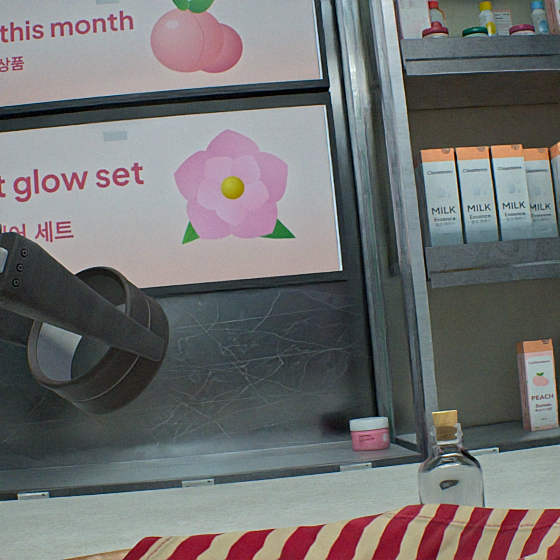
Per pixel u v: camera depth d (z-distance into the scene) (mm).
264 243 1920
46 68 1918
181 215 1913
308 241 1926
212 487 1244
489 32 1802
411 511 461
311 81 1945
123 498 1199
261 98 1935
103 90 1922
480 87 1849
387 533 454
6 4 1921
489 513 427
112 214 1904
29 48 1918
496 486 996
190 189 1917
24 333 540
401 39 1594
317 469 1530
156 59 1934
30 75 1915
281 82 1941
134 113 1916
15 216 1891
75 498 1233
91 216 1901
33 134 1904
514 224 1598
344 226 1932
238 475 1521
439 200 1590
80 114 1909
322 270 1924
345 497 1041
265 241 1920
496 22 1933
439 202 1590
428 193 1590
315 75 1953
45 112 1923
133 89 1927
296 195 1931
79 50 1925
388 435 1709
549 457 1183
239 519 956
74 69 1921
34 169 1899
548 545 379
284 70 1950
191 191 1917
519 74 1773
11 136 1901
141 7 1939
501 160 1605
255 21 1953
